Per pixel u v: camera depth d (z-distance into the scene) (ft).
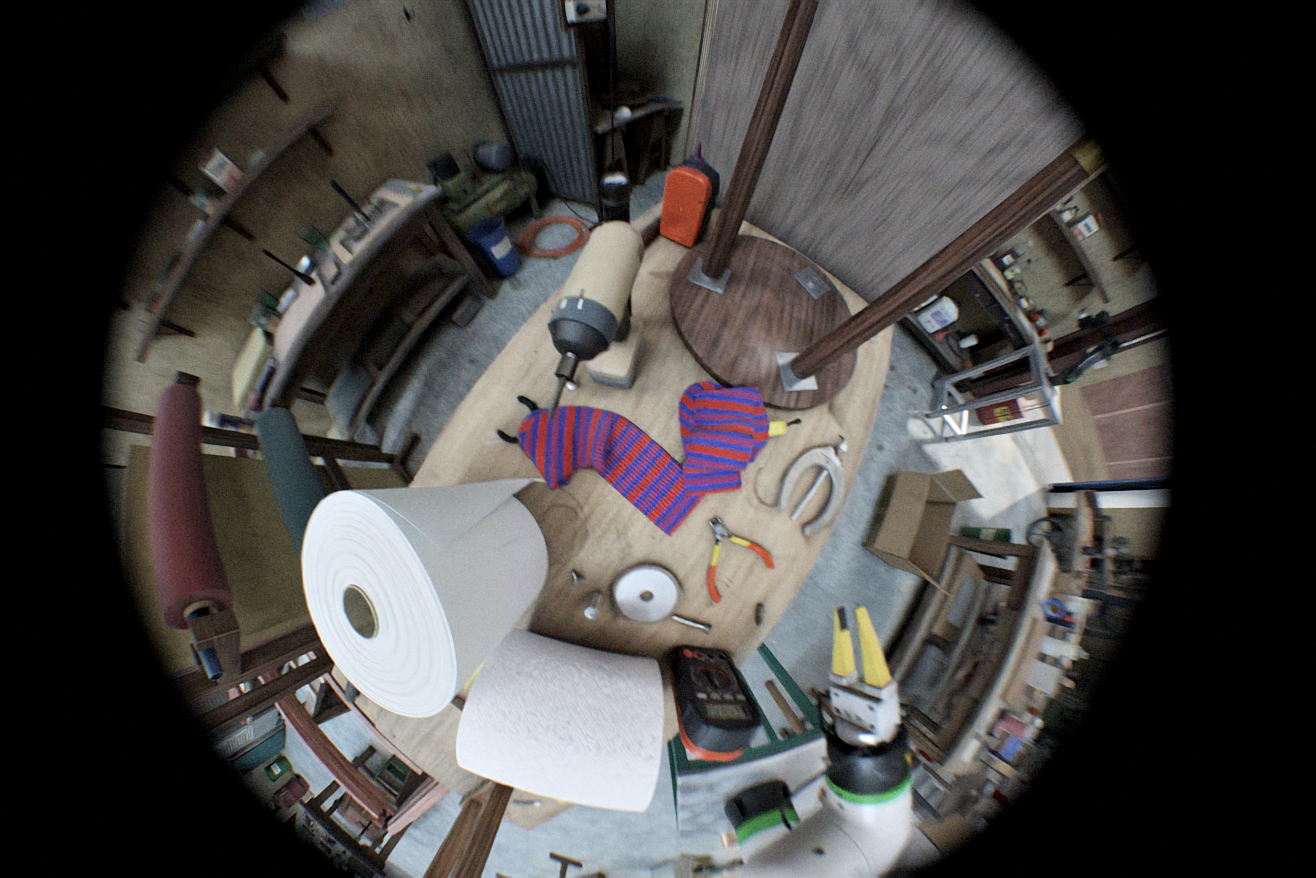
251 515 0.895
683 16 1.748
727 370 1.203
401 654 0.364
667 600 1.017
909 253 0.951
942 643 2.348
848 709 0.467
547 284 4.611
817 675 2.991
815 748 0.743
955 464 3.824
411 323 3.682
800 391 1.184
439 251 4.124
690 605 1.036
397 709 0.314
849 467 1.171
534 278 4.654
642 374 1.272
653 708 0.560
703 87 0.820
